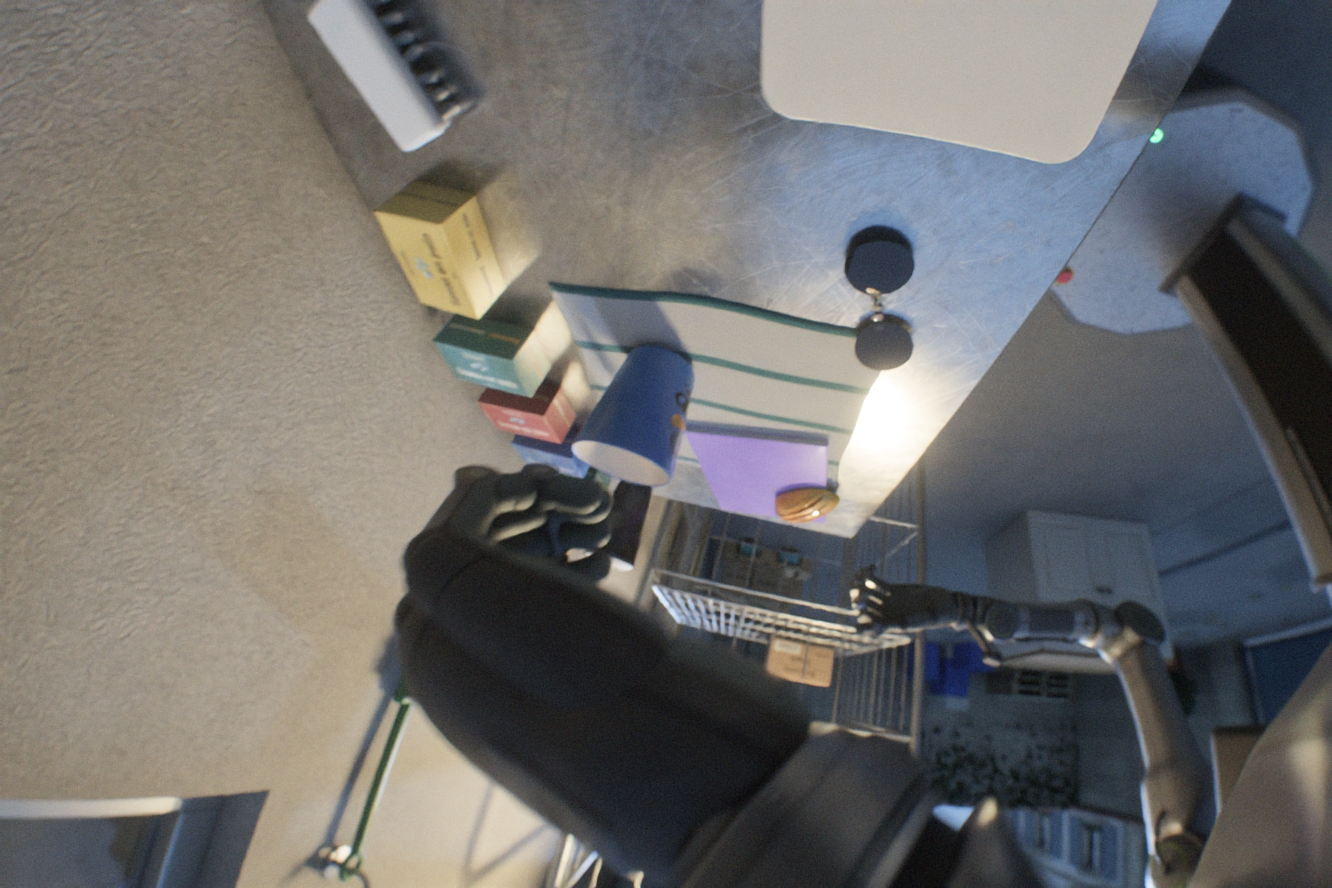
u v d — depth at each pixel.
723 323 0.342
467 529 0.111
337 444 0.320
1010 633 0.640
